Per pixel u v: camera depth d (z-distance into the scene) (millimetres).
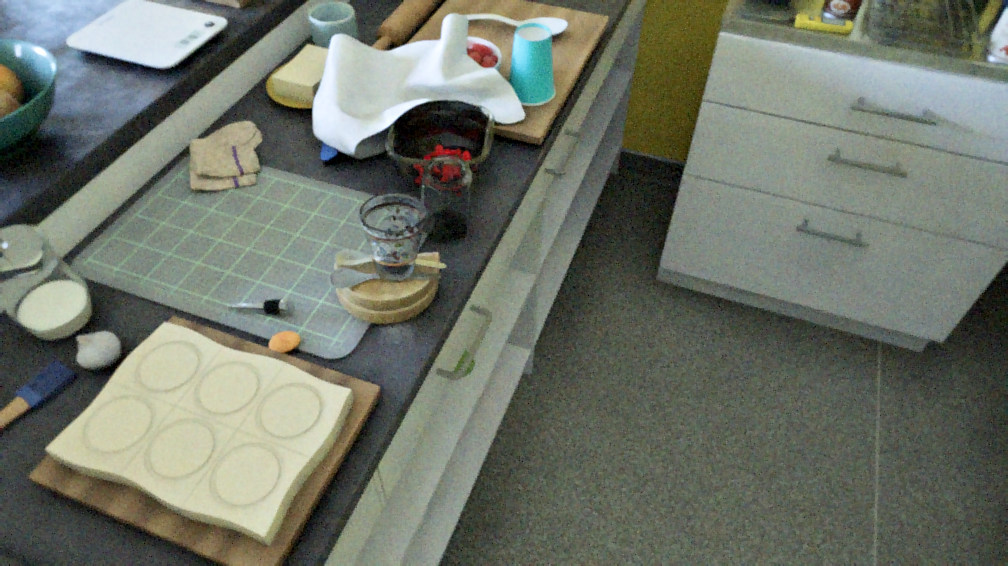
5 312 931
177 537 700
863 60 1441
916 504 1706
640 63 2222
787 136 1619
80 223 1020
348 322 919
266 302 918
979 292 1727
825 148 1606
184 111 1155
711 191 1804
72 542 726
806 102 1545
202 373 803
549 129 1214
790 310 2081
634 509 1691
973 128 1455
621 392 1914
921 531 1661
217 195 1085
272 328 911
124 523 740
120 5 1256
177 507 699
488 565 1599
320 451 747
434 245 1022
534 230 1534
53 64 986
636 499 1708
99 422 759
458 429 1360
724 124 1655
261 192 1091
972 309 2124
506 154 1166
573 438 1818
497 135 1201
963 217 1602
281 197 1083
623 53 2190
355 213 1060
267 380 797
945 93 1426
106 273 974
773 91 1554
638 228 2350
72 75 1134
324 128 1127
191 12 1241
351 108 1145
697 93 2224
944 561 1614
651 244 2299
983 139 1463
